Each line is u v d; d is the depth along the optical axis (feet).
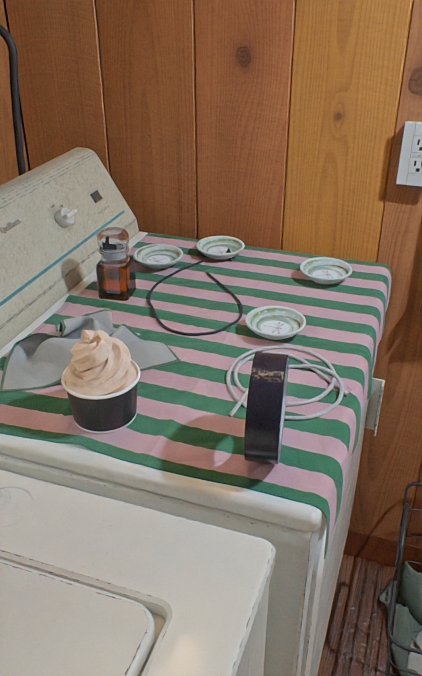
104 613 1.960
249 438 2.321
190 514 2.508
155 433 2.698
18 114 4.020
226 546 2.196
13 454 2.687
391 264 4.388
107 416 2.643
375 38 3.745
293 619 2.616
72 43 4.361
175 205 4.707
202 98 4.253
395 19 3.665
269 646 2.758
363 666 4.974
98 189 4.333
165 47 4.169
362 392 3.029
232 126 4.279
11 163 4.742
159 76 4.276
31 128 4.786
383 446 5.157
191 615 1.969
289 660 2.760
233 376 3.064
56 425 2.752
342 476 2.606
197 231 4.770
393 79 3.821
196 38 4.077
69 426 2.742
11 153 4.723
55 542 2.212
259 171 4.371
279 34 3.905
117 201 4.470
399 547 4.245
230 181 4.475
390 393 4.893
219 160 4.426
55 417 2.799
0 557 2.179
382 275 3.996
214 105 4.250
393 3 3.629
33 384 2.999
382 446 5.160
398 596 5.474
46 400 2.901
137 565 2.129
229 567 2.121
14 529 2.262
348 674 4.920
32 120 4.751
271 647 2.757
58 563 2.137
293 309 3.461
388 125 3.956
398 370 4.773
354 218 4.314
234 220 4.611
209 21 4.001
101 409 2.615
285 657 2.759
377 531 5.625
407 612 5.150
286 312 3.476
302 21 3.828
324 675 4.913
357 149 4.087
